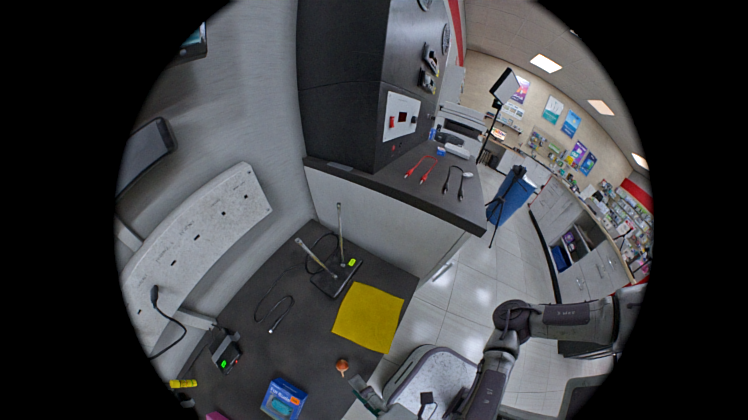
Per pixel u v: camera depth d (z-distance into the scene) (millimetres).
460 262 1089
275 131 250
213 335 163
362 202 365
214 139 129
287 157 323
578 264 619
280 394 125
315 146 336
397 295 373
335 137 289
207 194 129
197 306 147
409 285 397
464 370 381
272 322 263
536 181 2596
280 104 218
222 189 154
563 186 1054
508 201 1196
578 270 597
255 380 139
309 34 112
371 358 252
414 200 282
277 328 256
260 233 334
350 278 370
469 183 361
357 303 344
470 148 1332
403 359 597
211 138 122
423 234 332
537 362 419
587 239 589
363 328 301
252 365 164
